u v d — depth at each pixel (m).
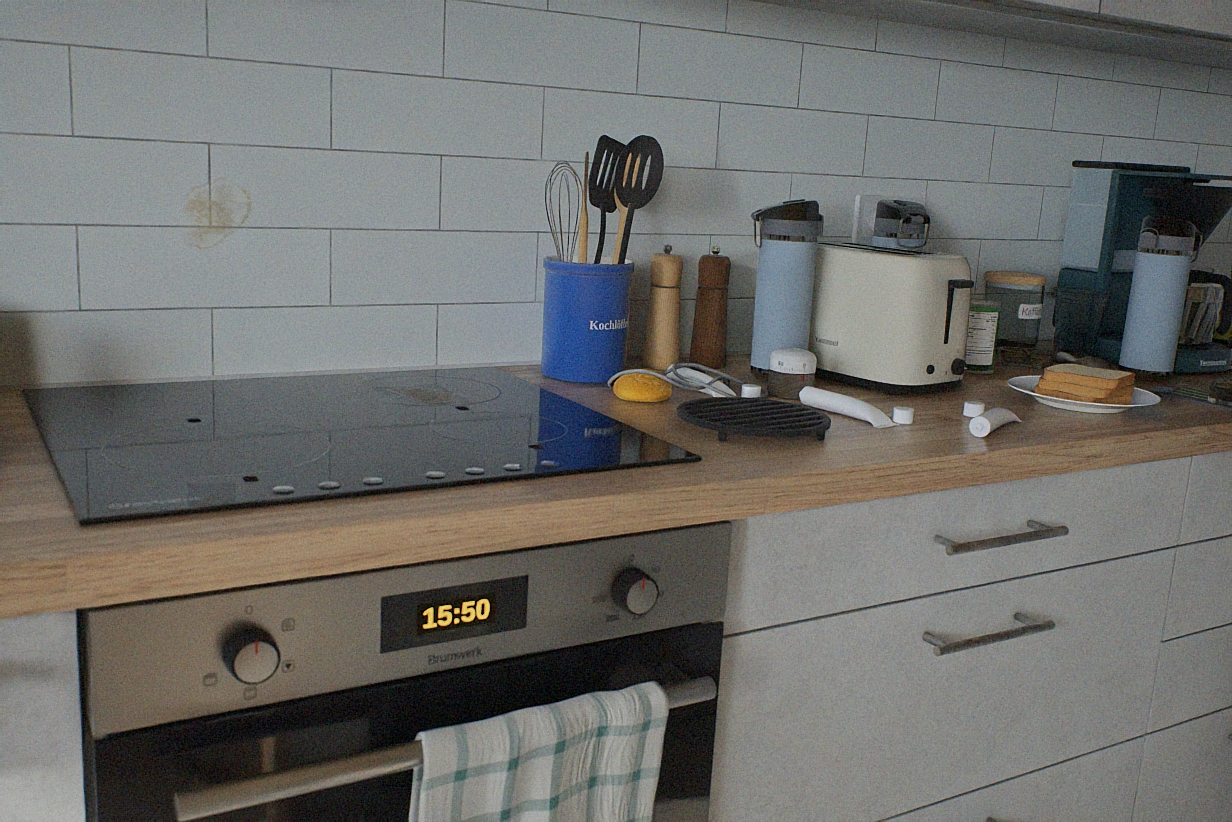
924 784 1.461
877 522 1.319
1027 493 1.443
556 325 1.578
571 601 1.095
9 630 0.872
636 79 1.692
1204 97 2.362
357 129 1.501
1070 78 2.152
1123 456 1.461
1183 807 1.794
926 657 1.412
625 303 1.590
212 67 1.396
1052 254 2.229
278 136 1.452
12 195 1.318
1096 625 1.576
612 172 1.669
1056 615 1.526
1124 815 1.713
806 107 1.858
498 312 1.658
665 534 1.135
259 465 1.084
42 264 1.348
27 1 1.285
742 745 1.285
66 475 1.020
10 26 1.282
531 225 1.656
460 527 1.002
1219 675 1.766
